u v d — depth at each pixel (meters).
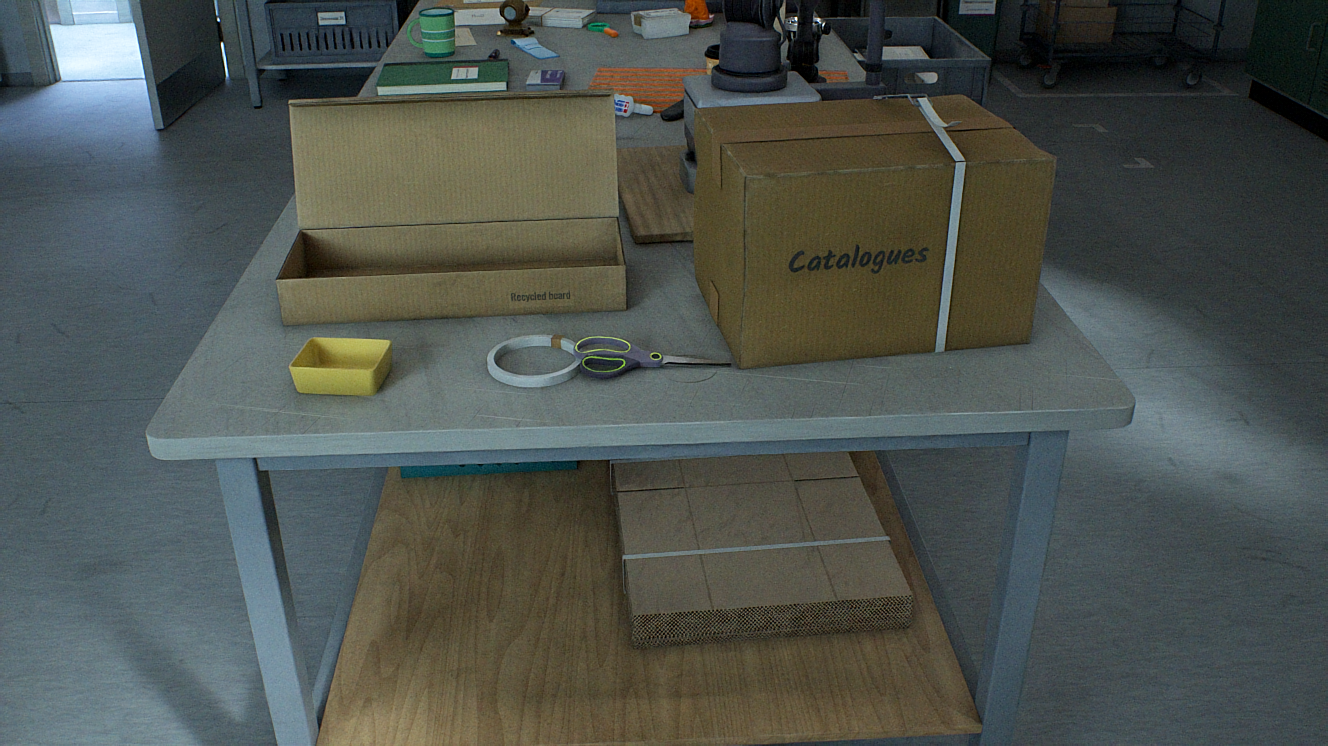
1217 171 4.641
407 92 2.726
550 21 3.364
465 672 1.863
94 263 3.885
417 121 1.772
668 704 1.799
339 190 1.779
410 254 1.819
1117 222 4.150
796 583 1.941
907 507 2.286
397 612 1.992
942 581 2.391
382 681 1.845
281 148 4.965
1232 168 4.674
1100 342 3.327
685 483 2.203
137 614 2.310
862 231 1.473
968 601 2.335
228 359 1.567
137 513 2.616
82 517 2.602
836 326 1.527
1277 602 2.317
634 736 1.741
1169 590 2.356
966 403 1.452
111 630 2.268
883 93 2.039
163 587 2.385
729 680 1.844
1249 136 5.055
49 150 4.991
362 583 2.061
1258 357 3.241
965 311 1.552
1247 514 2.584
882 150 1.495
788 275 1.482
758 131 1.563
